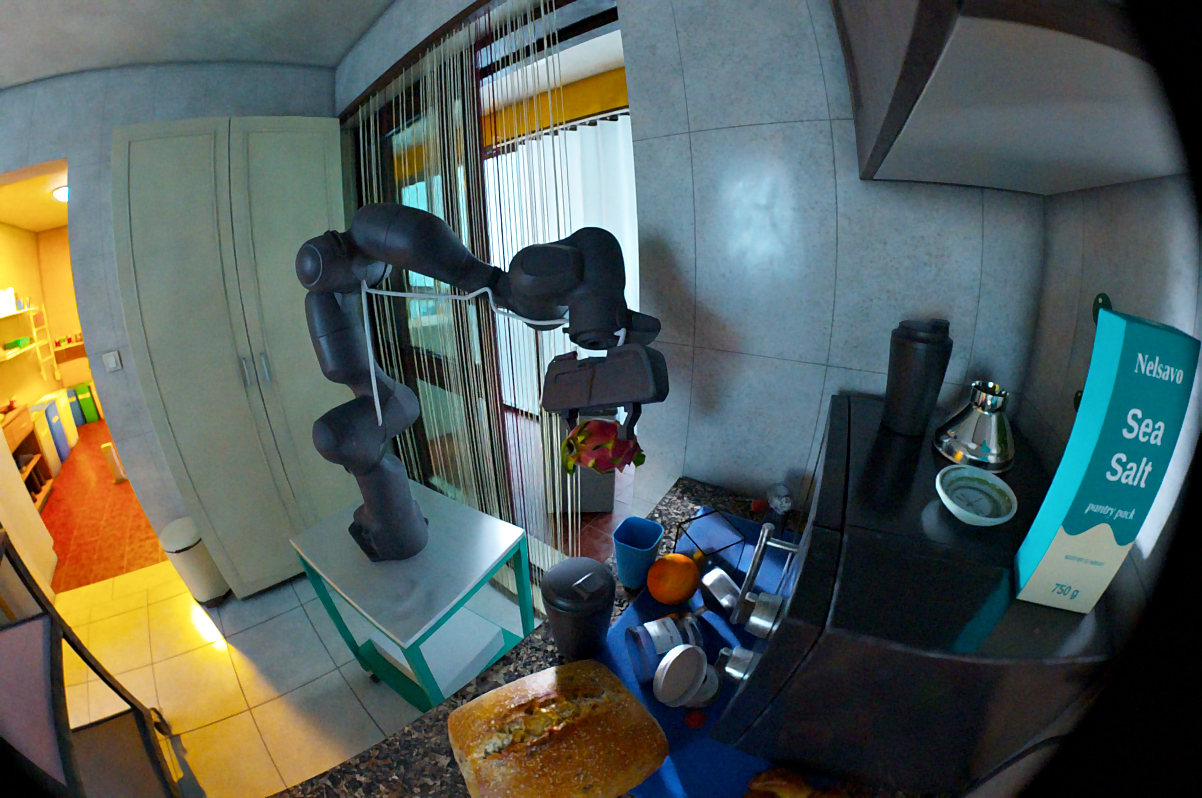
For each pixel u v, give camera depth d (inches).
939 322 11.75
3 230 53.62
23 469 43.98
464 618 38.57
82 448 84.21
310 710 30.28
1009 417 11.44
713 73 21.39
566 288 21.39
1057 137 2.94
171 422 38.63
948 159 8.64
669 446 30.36
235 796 13.46
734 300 24.51
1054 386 7.44
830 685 5.73
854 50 11.40
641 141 26.55
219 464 43.91
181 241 38.17
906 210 15.30
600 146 79.01
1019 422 10.50
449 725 9.89
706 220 24.69
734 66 20.25
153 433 46.43
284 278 50.02
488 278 26.83
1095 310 4.39
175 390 39.11
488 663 35.21
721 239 24.26
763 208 21.75
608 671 11.96
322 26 46.76
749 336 24.21
